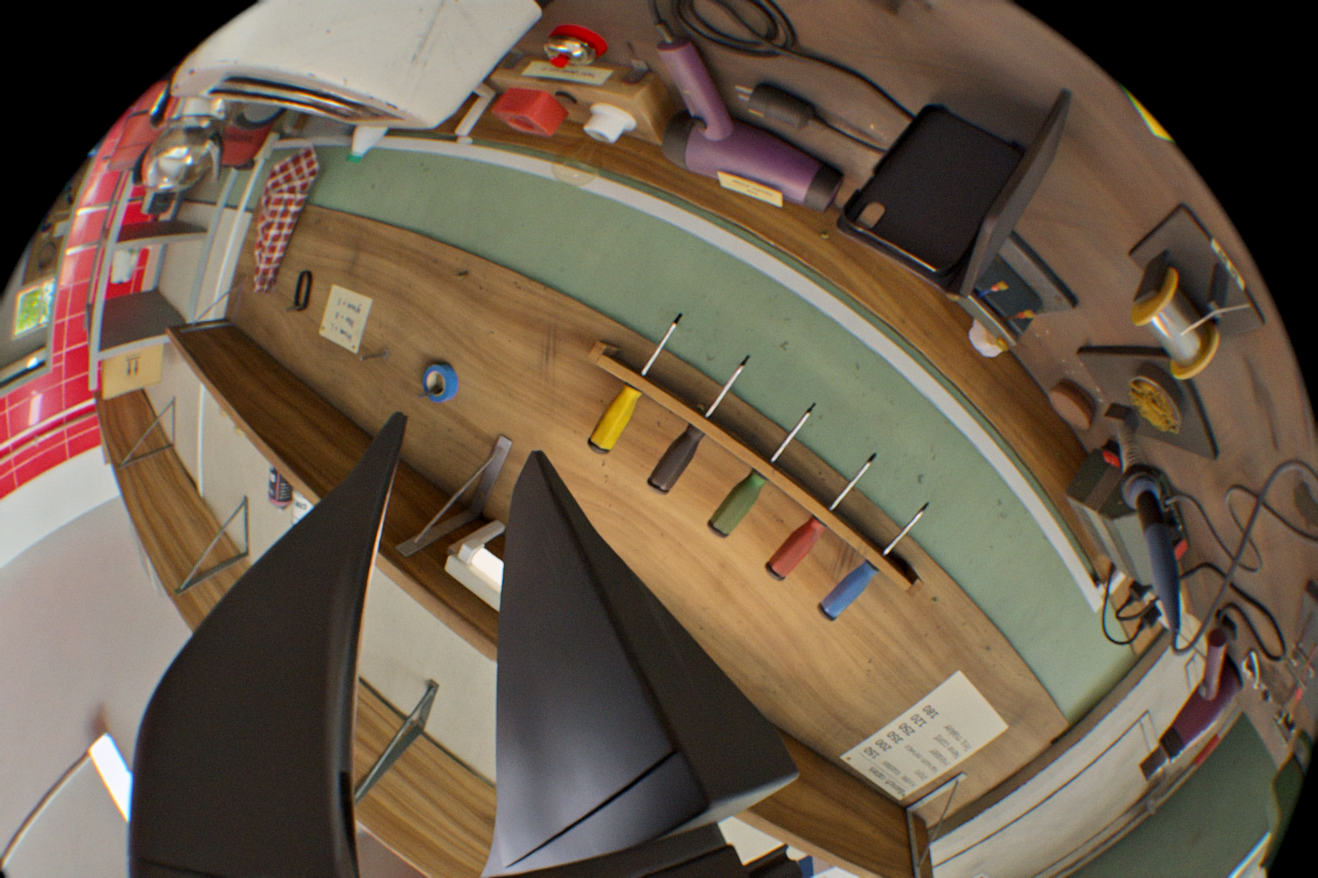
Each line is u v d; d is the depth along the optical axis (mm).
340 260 533
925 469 478
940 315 367
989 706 557
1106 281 114
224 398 498
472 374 578
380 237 499
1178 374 73
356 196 482
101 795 585
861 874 528
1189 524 182
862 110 150
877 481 507
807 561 561
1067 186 74
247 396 543
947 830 686
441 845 875
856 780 693
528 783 75
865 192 158
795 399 496
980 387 386
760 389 504
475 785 1056
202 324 587
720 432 469
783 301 444
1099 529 309
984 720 570
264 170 448
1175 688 367
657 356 501
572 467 602
